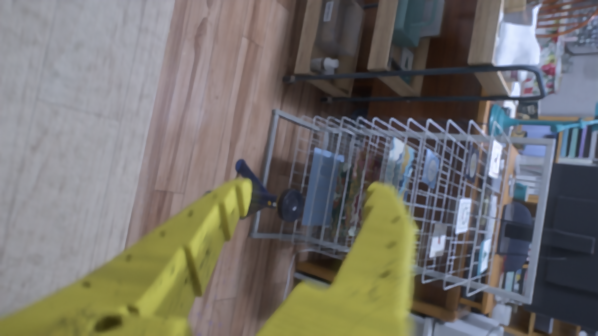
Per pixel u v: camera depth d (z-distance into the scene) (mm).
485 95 1421
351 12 1690
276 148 1620
